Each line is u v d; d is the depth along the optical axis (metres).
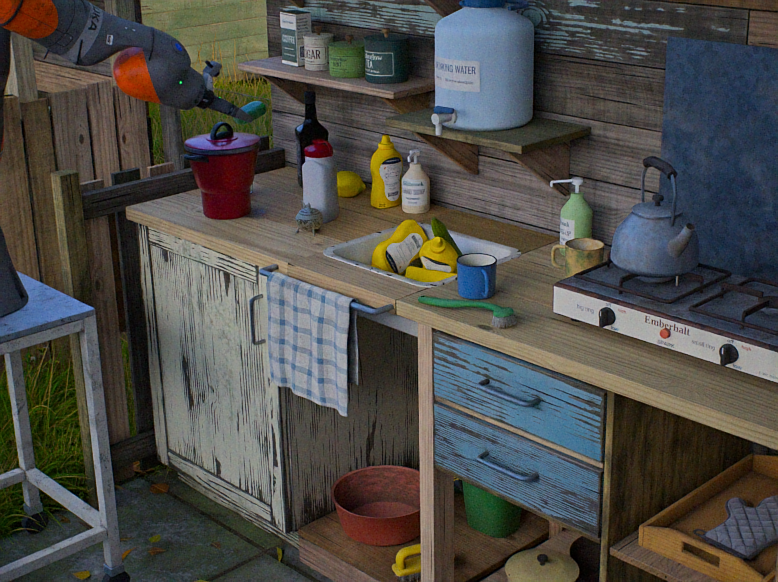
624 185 2.888
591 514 2.454
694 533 2.453
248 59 8.790
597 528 2.452
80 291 3.359
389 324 2.868
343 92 3.507
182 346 3.403
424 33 3.223
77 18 2.692
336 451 3.315
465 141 2.859
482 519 3.218
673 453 2.552
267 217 3.259
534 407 2.492
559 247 2.778
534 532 3.237
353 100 3.485
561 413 2.443
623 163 2.873
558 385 2.430
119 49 2.767
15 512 3.466
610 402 2.351
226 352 3.252
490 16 2.824
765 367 2.203
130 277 3.513
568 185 2.998
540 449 2.510
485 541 3.201
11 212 4.095
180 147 4.396
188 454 3.528
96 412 2.982
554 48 2.932
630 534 2.498
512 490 2.600
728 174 2.673
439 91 2.907
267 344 3.099
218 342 3.268
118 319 3.568
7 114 4.005
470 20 2.821
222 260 3.148
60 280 4.286
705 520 2.526
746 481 2.673
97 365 2.953
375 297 2.715
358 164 3.538
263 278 3.040
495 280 2.670
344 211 3.298
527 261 2.891
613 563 2.484
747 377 2.263
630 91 2.806
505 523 3.197
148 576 3.251
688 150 2.730
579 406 2.404
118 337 3.531
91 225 3.383
